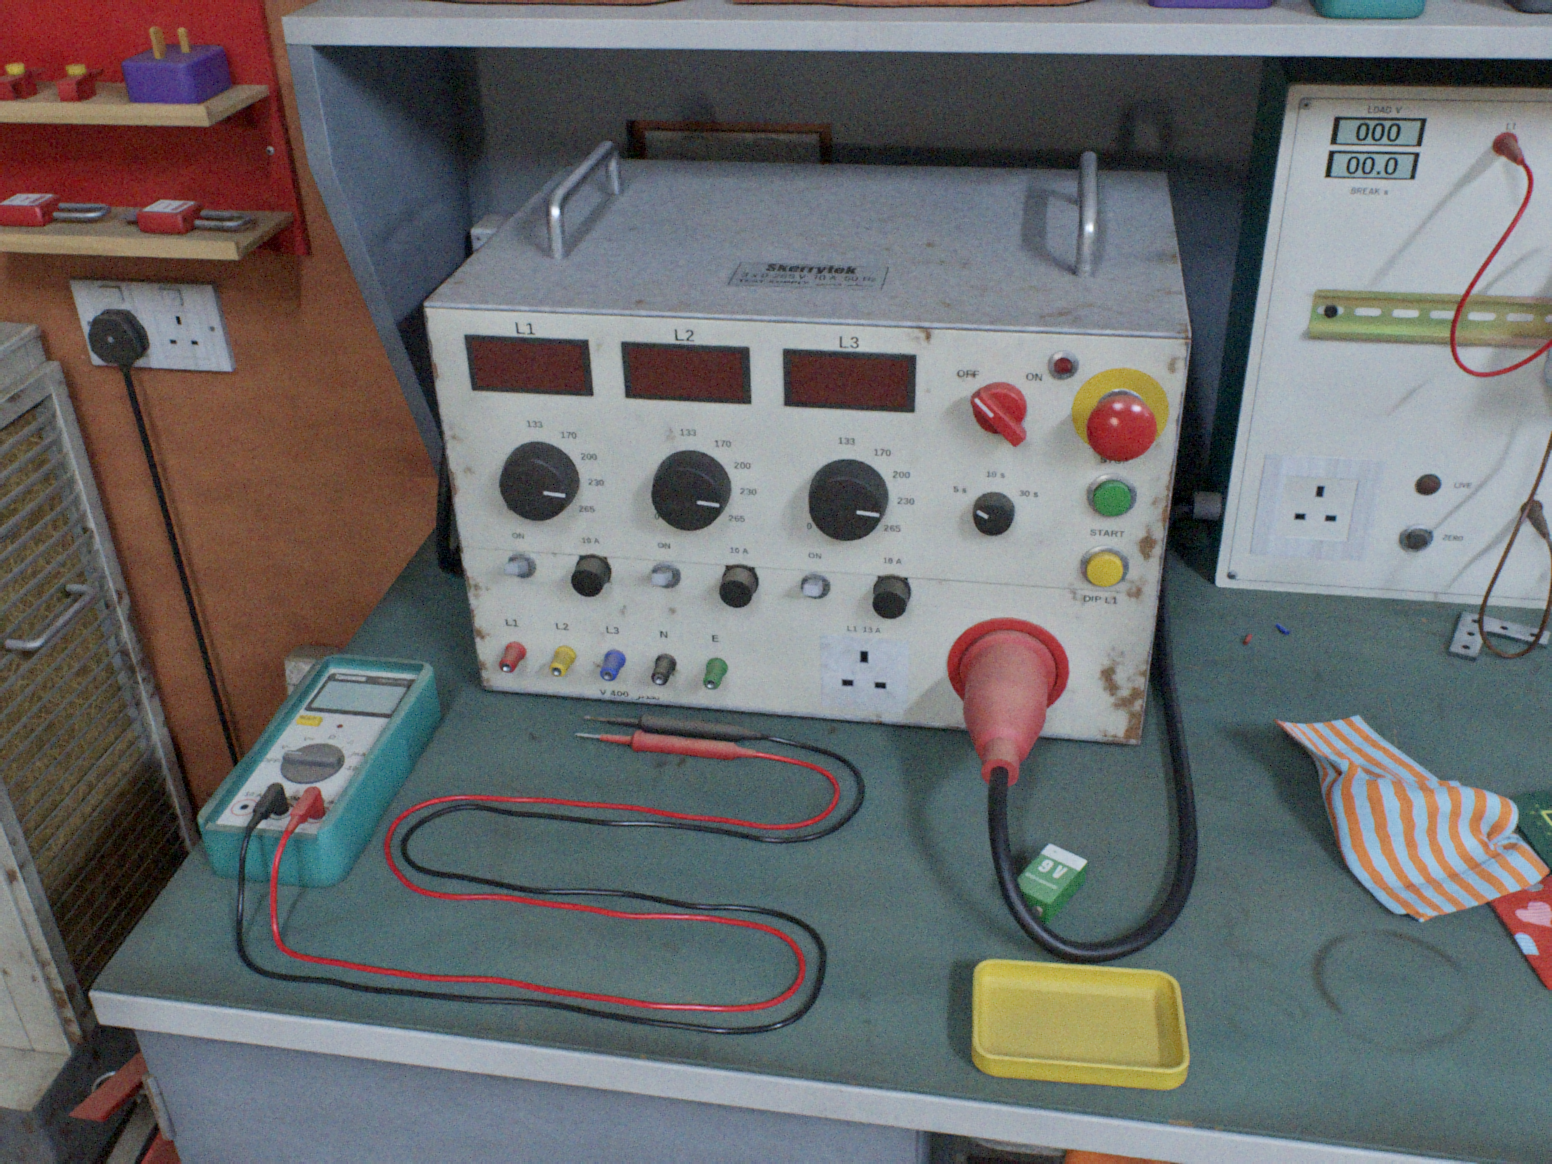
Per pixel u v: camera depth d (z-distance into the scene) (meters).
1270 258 1.042
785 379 0.905
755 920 0.881
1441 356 1.056
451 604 1.191
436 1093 0.878
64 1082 1.568
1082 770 0.992
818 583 0.963
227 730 1.661
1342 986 0.826
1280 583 1.171
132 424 1.498
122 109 1.197
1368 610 1.148
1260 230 1.069
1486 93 0.964
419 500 1.485
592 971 0.850
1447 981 0.827
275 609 1.589
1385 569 1.149
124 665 1.600
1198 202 1.181
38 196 1.328
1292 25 0.883
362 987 0.840
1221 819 0.947
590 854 0.934
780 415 0.920
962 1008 0.820
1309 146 0.999
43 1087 1.540
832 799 0.973
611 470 0.962
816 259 0.971
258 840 0.900
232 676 1.650
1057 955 0.832
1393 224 1.016
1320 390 1.085
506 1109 0.874
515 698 1.079
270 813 0.900
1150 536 0.918
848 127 1.198
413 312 1.186
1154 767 0.993
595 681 1.053
